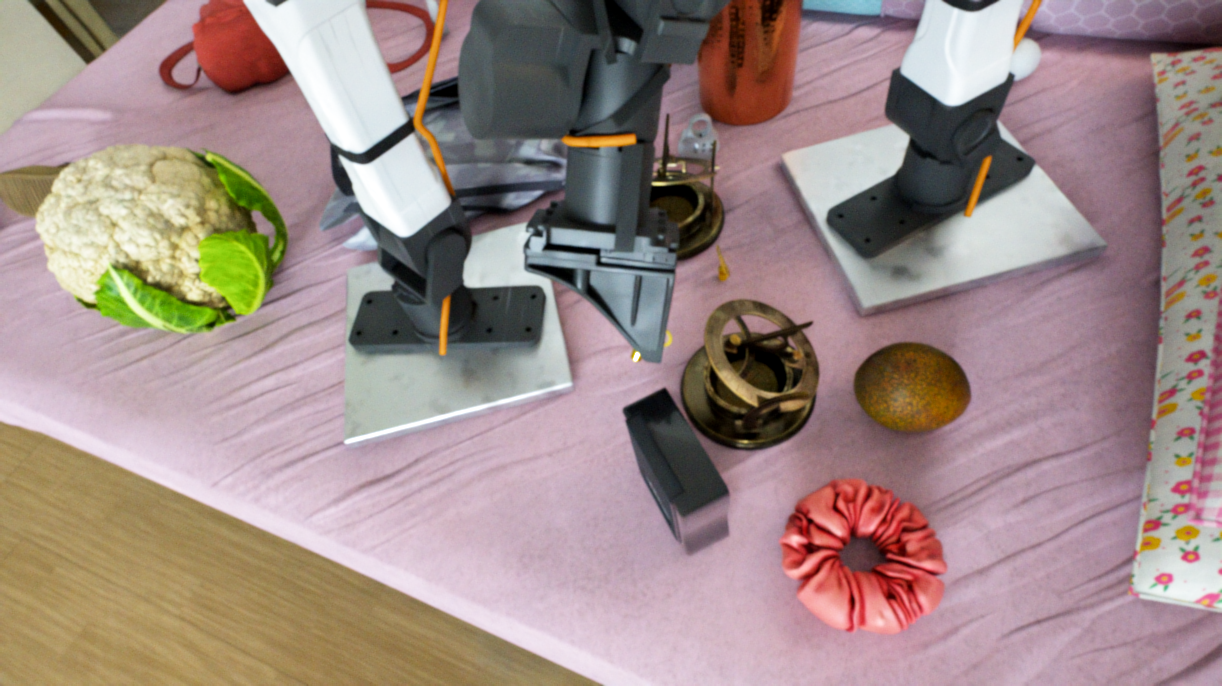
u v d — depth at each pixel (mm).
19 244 888
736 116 793
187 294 659
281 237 742
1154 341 578
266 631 1128
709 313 666
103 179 629
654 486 499
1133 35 753
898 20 862
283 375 702
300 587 1161
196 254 644
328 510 613
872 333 624
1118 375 566
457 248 587
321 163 891
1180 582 440
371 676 1063
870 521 497
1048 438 545
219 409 692
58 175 824
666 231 446
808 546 505
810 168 727
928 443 559
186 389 713
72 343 776
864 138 739
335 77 445
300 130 939
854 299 638
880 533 496
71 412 726
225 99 1009
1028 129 730
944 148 572
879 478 550
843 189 704
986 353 595
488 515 585
